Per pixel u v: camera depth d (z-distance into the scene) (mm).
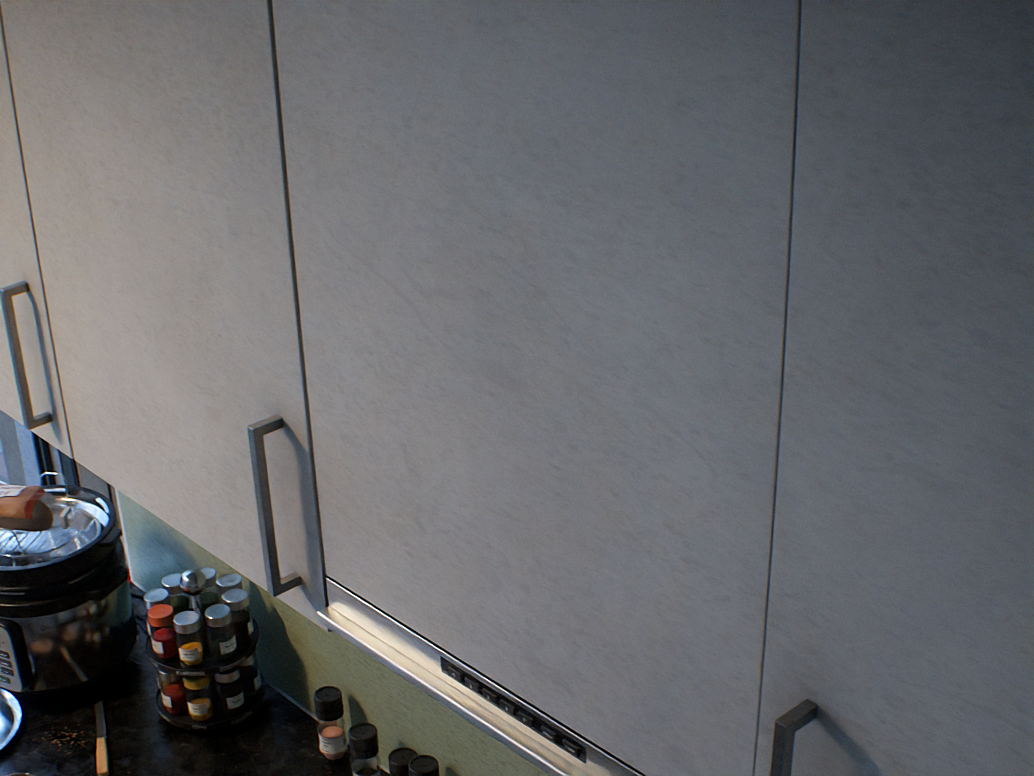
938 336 955
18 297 2054
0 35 1805
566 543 1338
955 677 1053
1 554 2536
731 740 1269
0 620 2528
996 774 1056
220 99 1483
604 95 1096
